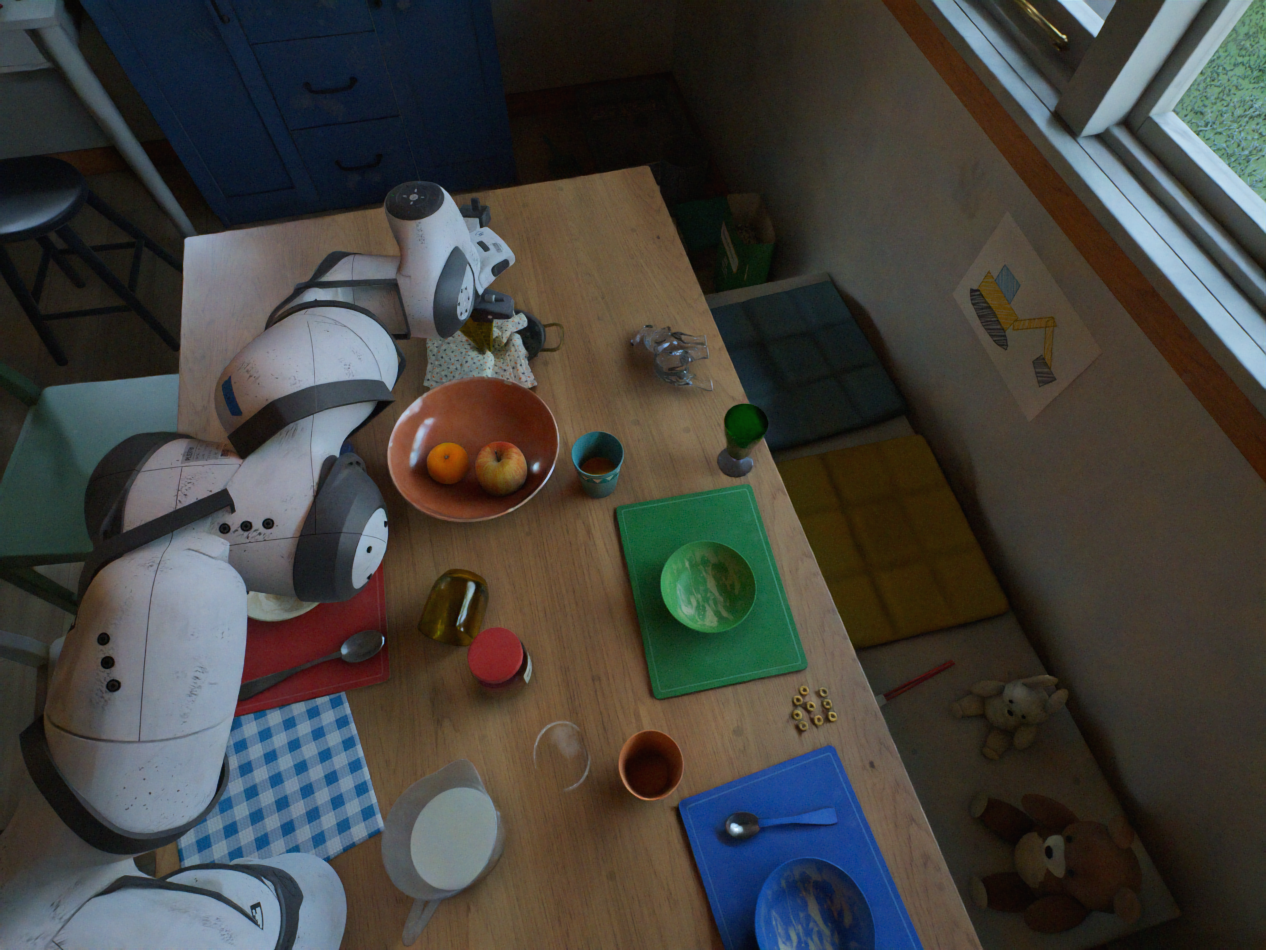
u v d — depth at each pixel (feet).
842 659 3.212
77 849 1.507
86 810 1.487
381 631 3.189
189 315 4.070
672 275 4.342
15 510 4.511
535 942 2.659
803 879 2.711
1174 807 3.754
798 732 3.052
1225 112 9.321
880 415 4.979
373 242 4.399
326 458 1.875
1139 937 4.246
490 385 3.639
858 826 2.864
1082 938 3.590
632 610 3.294
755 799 2.900
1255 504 2.965
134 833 1.530
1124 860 3.109
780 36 6.020
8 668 5.466
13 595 5.743
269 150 7.167
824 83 5.498
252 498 1.758
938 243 4.575
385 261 2.788
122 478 1.733
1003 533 4.594
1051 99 3.553
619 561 3.412
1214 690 3.356
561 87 8.762
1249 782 3.295
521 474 3.389
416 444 3.556
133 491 1.729
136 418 4.869
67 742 1.492
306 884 2.546
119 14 5.904
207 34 6.182
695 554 3.300
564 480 3.620
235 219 7.788
